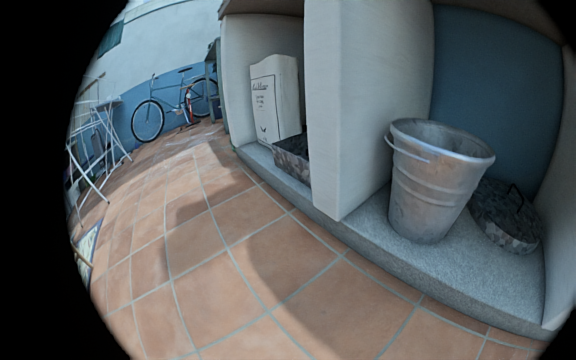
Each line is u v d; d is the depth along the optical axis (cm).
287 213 48.3
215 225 42.2
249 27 49.8
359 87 25.0
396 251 29.5
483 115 43.5
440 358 14.1
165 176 65.9
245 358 15.2
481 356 10.2
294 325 22.9
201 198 52.2
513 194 34.8
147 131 153.1
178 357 8.6
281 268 33.5
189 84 167.9
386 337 20.6
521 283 15.7
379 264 33.3
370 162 36.4
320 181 34.2
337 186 31.3
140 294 15.7
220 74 93.2
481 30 27.4
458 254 26.8
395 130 25.1
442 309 23.1
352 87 23.9
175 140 127.4
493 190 37.3
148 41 79.3
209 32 159.4
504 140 40.3
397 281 30.5
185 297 22.0
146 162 86.2
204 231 39.7
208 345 14.9
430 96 54.1
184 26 117.5
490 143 45.2
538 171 31.2
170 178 64.1
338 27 17.4
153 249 29.4
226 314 22.1
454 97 49.1
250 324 21.6
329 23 17.7
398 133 24.1
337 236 40.3
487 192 36.9
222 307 23.2
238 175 65.8
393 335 20.7
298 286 30.1
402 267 28.7
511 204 30.7
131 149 134.7
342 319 24.4
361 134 30.2
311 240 40.5
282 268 33.5
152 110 148.3
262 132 67.9
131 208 41.0
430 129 34.1
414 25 29.6
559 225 14.3
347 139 27.9
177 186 58.2
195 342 14.1
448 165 19.8
